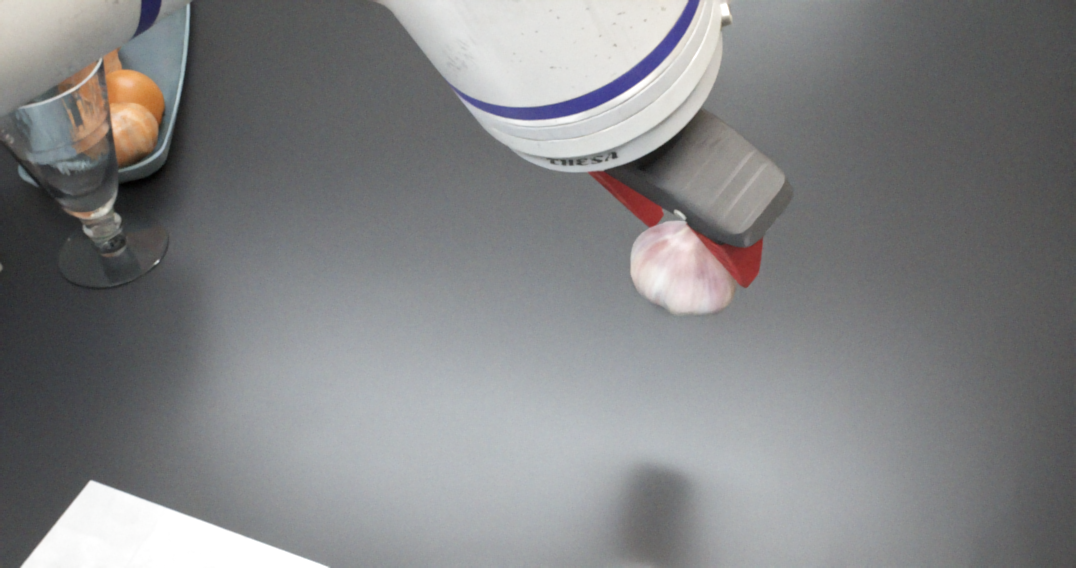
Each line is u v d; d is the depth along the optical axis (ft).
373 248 2.400
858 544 1.853
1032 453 1.971
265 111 2.765
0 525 1.932
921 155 2.565
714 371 2.127
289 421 2.074
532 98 1.112
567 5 0.991
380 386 2.127
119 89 2.568
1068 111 2.665
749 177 1.359
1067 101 2.693
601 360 2.156
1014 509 1.892
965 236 2.370
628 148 1.228
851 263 2.323
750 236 1.364
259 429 2.063
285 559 1.866
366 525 1.909
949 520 1.880
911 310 2.223
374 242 2.414
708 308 1.738
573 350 2.176
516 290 2.297
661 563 1.840
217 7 3.120
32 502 1.964
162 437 2.056
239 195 2.540
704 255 1.724
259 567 1.856
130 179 2.523
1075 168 2.516
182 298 2.311
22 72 0.980
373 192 2.532
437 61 1.123
